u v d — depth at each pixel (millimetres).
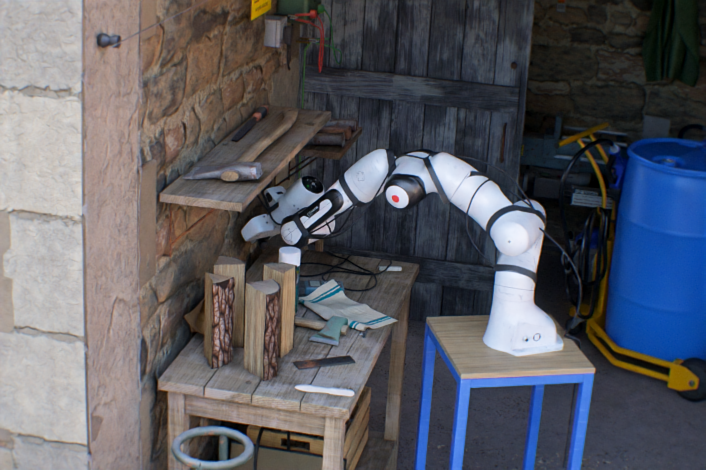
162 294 3371
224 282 3354
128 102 2945
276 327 3338
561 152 6067
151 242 3230
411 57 5434
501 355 3561
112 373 3053
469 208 3482
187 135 3446
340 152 4200
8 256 2828
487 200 3494
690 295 5178
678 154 5224
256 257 4297
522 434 4869
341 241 5756
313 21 5476
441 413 5001
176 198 3223
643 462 4697
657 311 5226
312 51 5518
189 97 3433
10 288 2852
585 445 4806
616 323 5398
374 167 3624
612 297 5417
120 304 3055
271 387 3324
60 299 2832
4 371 2924
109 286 2969
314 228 3764
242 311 3502
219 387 3306
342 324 3652
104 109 2808
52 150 2724
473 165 5521
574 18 6315
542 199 6176
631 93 6367
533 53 6422
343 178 3702
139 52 2981
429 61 5423
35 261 2816
